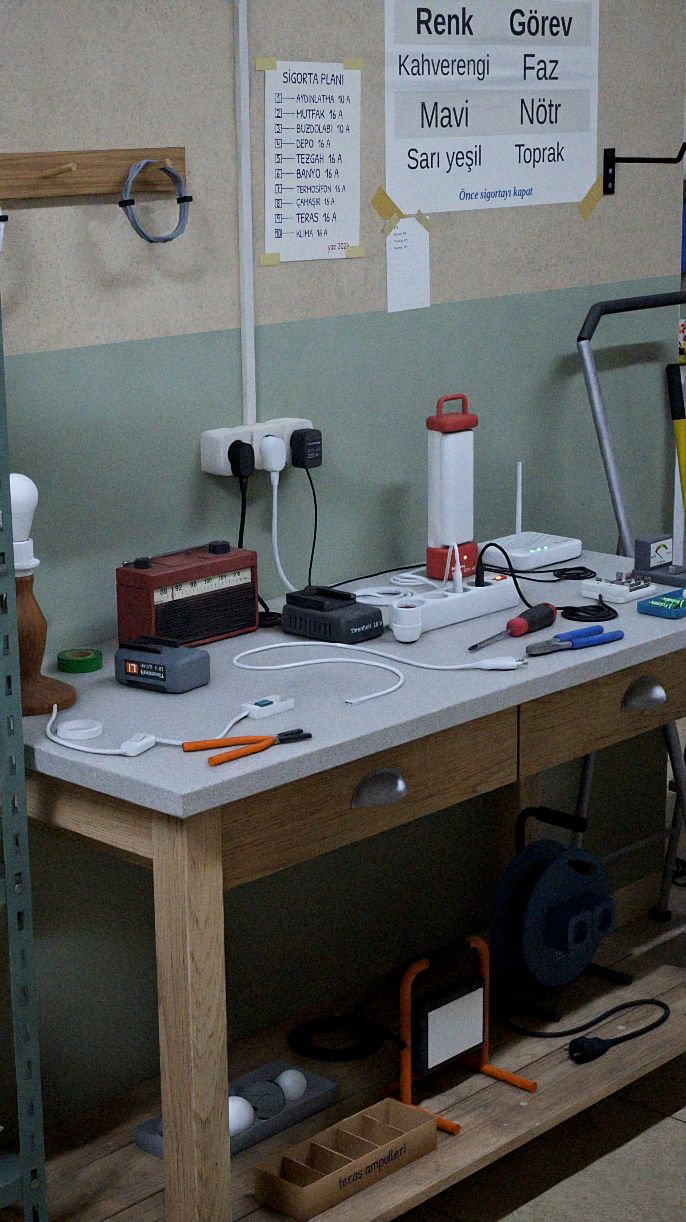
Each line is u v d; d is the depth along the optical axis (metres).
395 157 3.378
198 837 2.480
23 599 2.722
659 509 4.080
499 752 2.910
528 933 3.431
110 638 3.099
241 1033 3.446
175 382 3.112
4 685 2.512
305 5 3.181
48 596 3.001
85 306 2.965
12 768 2.571
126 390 3.045
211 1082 2.564
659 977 3.601
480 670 2.899
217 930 2.529
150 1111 3.149
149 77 2.983
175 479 3.143
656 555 3.414
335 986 3.601
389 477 3.492
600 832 4.110
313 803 2.646
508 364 3.672
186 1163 2.579
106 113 2.937
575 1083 3.221
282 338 3.259
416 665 2.922
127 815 2.560
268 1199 2.876
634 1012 3.466
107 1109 3.157
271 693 2.801
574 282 3.771
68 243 2.925
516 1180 3.236
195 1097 2.548
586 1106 3.183
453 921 3.813
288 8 3.157
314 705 2.743
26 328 2.896
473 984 3.175
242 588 3.085
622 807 4.152
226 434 3.141
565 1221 3.117
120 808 2.567
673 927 4.202
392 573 3.488
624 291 3.884
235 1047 3.357
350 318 3.363
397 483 3.509
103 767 2.501
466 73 3.470
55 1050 3.151
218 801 2.452
